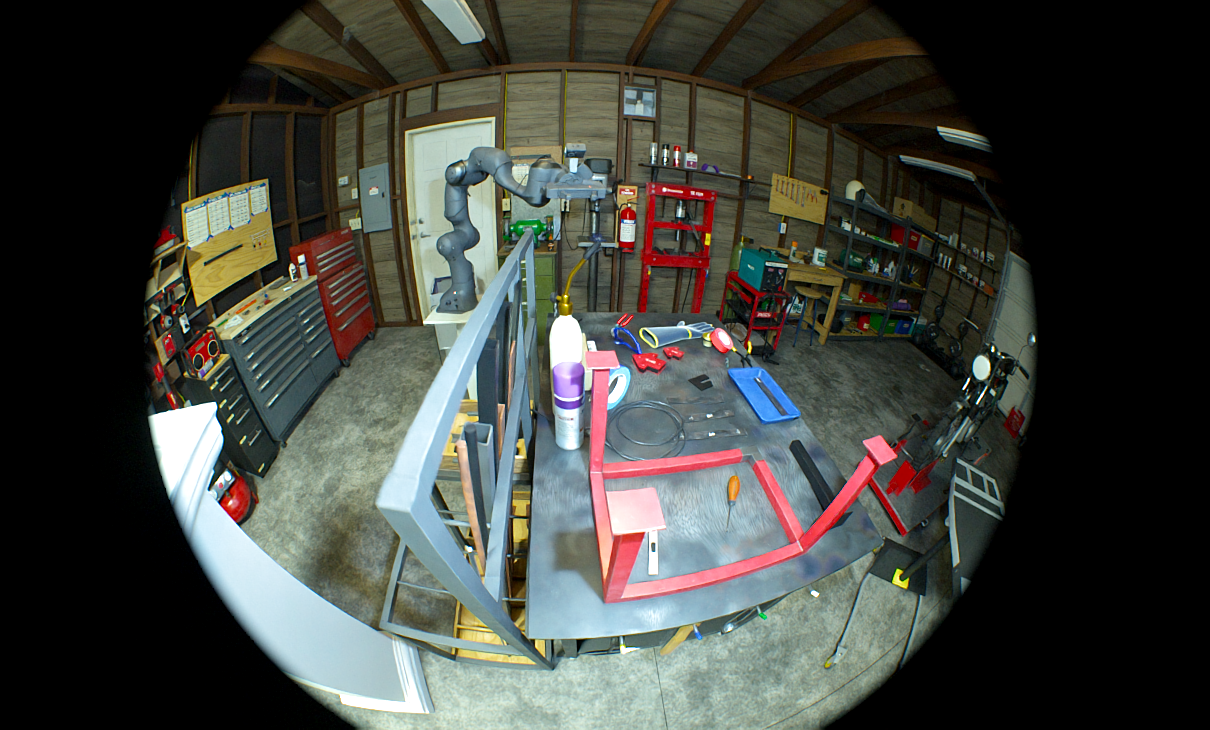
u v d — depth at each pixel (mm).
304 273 1857
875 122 1720
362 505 1345
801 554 443
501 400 606
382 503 151
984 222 1767
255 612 188
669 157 2719
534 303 1024
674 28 1689
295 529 1055
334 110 1964
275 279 1879
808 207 2869
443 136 2453
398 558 651
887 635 553
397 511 152
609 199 2903
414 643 541
